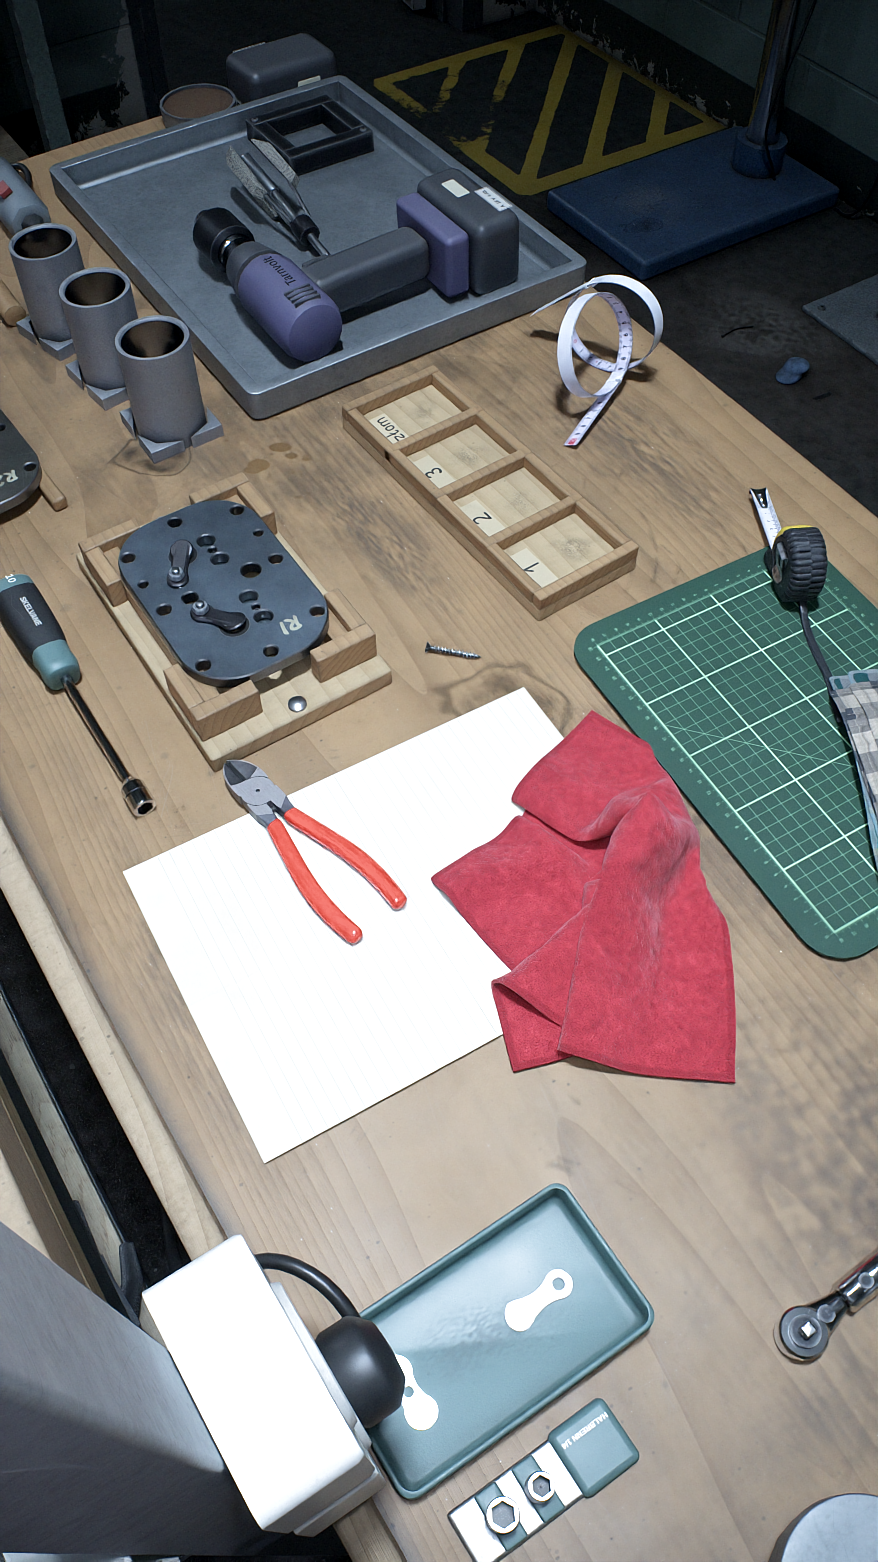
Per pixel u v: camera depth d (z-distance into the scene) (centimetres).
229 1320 33.6
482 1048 67.7
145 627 83.8
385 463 94.3
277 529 91.3
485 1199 62.9
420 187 106.2
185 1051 67.7
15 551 90.3
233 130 124.2
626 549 86.6
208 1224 55.5
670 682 81.9
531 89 305.5
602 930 68.0
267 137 120.3
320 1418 32.1
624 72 311.1
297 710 79.3
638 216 261.4
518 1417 55.2
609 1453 55.2
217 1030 68.0
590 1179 63.5
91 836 75.8
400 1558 47.9
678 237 256.7
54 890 73.6
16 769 78.8
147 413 93.5
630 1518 54.4
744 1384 57.6
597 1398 56.8
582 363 102.7
